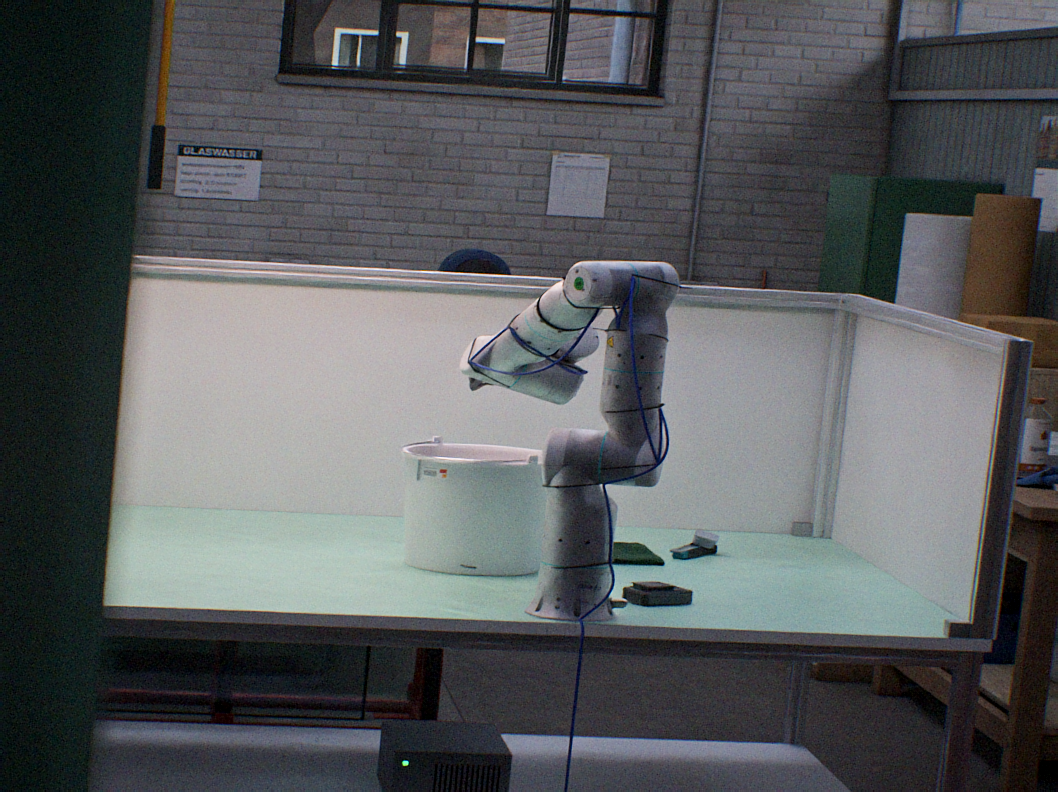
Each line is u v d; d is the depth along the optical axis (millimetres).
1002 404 5248
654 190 11094
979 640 5314
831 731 7713
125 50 181
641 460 5195
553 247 11085
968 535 5518
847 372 6501
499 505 5671
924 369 5910
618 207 11092
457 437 6462
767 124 11106
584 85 11154
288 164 10925
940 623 5463
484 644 5218
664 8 11142
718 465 6541
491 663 8392
